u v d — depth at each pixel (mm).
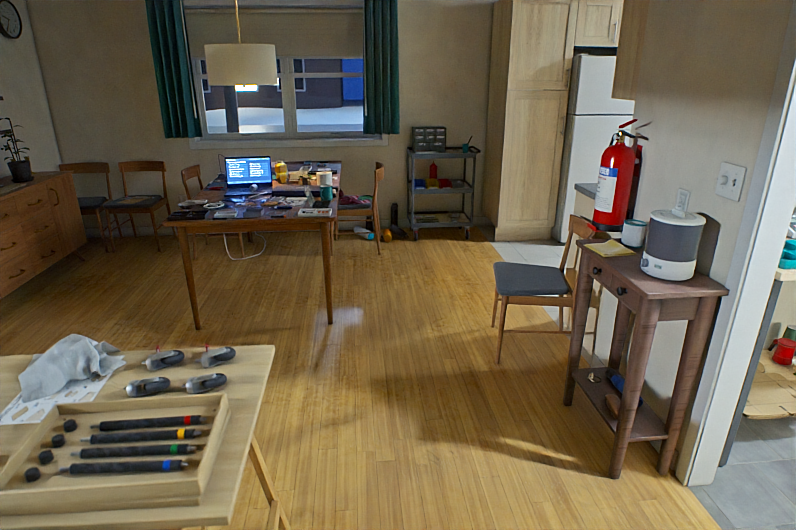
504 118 4351
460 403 2463
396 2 4319
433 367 2765
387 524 1797
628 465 2060
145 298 3612
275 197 3281
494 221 4789
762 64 1512
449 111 4846
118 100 4535
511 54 4140
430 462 2088
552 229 4822
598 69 4110
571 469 2044
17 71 4062
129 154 4716
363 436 2240
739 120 1618
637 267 1871
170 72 4421
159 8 4203
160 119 4629
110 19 4291
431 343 3009
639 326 1744
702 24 1769
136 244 4755
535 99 4299
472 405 2447
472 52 4668
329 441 2209
